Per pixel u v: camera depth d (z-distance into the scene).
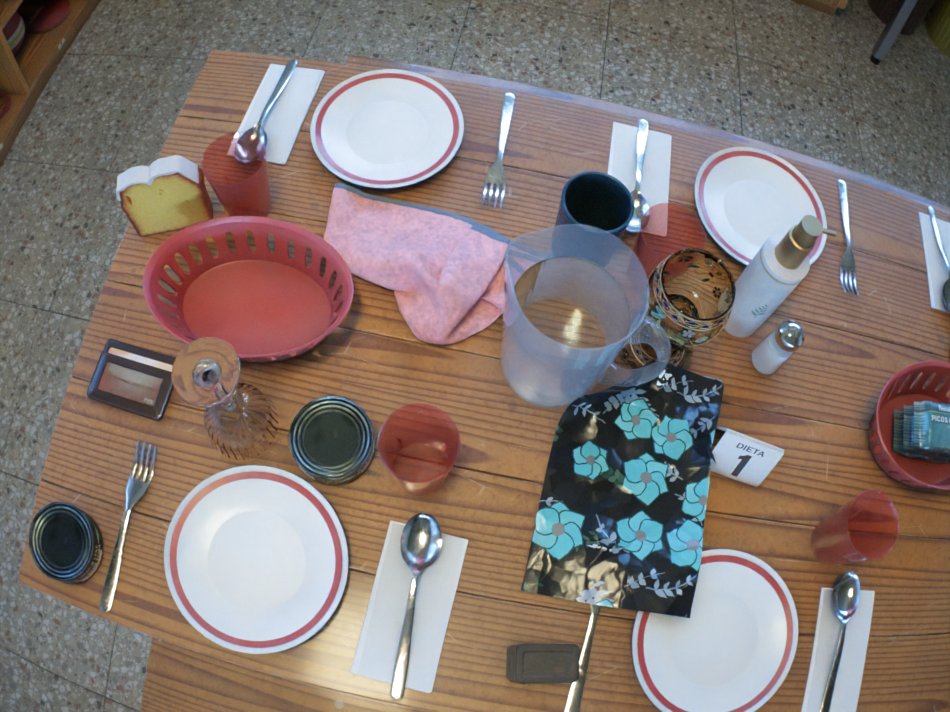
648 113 1.343
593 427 0.799
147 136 1.803
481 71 1.936
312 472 0.732
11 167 1.753
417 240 0.862
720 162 0.931
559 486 0.771
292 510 0.737
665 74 1.983
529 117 0.955
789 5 2.180
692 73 1.994
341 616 0.709
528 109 0.960
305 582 0.712
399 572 0.727
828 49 2.111
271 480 0.741
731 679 0.695
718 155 0.932
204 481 0.732
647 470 0.784
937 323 0.882
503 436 0.791
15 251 1.656
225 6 2.002
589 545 0.738
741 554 0.735
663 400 0.815
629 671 0.702
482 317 0.830
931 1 2.019
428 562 0.724
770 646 0.705
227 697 0.919
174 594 0.685
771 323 0.862
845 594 0.733
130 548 0.716
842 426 0.817
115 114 1.830
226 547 0.721
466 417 0.796
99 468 0.745
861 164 1.925
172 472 0.751
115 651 1.322
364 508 0.752
